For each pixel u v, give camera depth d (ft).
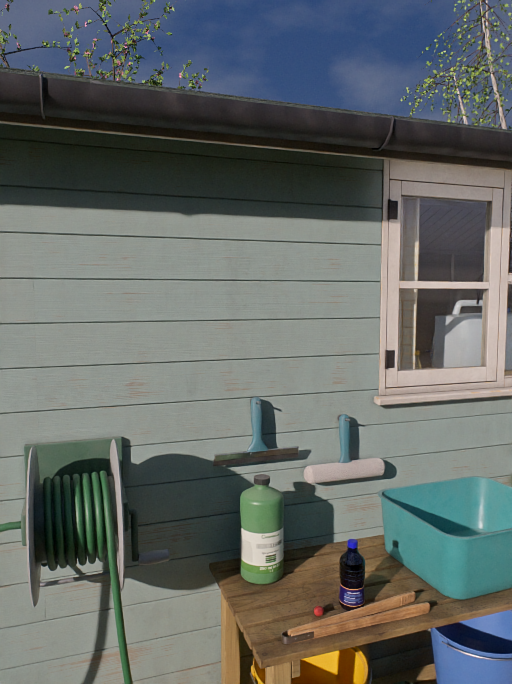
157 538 4.900
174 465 4.898
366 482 5.569
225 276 4.911
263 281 5.039
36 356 4.446
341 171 5.201
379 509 5.646
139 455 4.788
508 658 4.618
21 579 4.547
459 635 5.485
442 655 4.921
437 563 4.470
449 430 5.858
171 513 4.924
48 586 4.624
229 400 5.019
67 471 4.543
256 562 4.595
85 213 4.482
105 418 4.667
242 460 4.995
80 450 4.563
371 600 4.408
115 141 4.513
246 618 4.139
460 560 4.311
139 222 4.629
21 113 3.683
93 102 3.645
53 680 4.699
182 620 5.041
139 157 4.586
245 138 4.348
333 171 5.174
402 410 5.641
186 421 4.902
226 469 5.063
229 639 4.943
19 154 4.287
